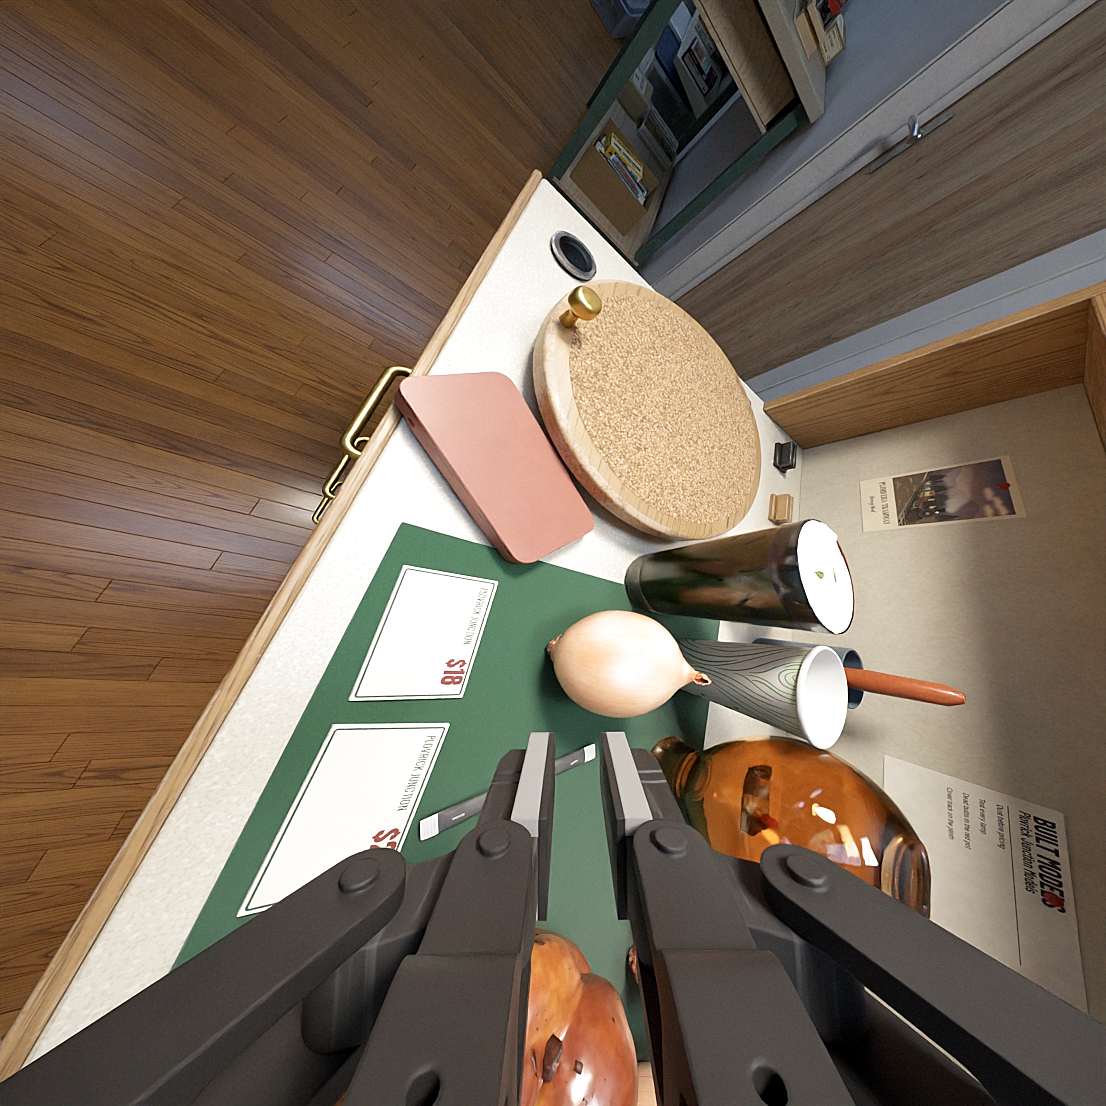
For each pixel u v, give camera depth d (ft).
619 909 0.207
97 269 2.321
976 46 2.488
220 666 2.439
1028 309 1.052
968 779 1.023
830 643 1.411
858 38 3.558
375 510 0.604
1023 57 2.457
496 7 4.799
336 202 3.262
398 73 3.800
